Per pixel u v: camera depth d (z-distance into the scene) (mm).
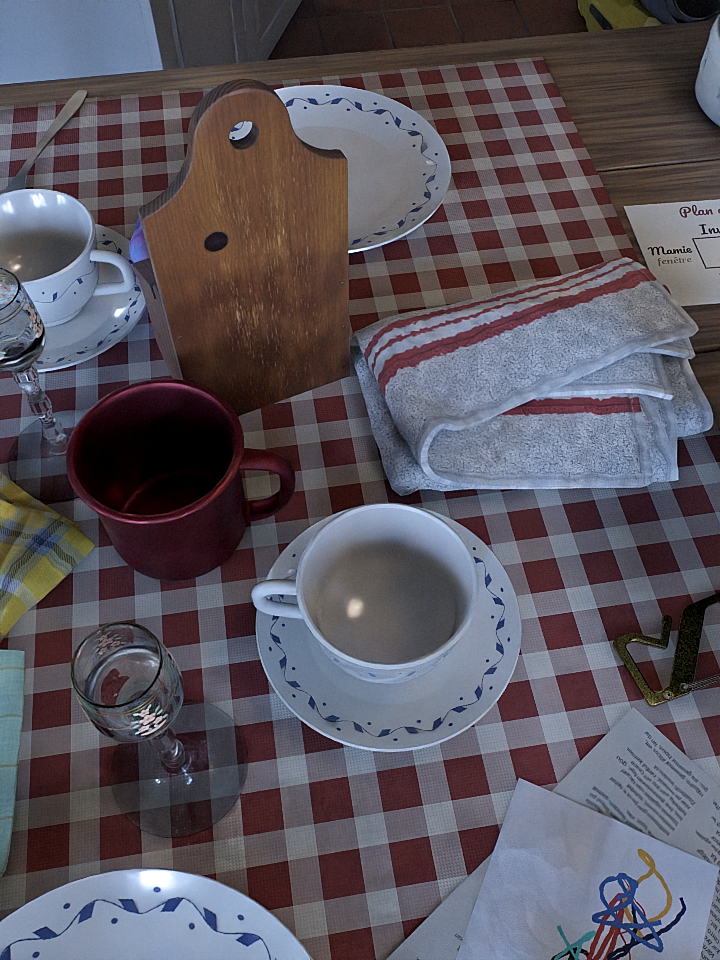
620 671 468
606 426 530
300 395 567
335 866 415
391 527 456
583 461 519
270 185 428
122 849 419
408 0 2197
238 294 475
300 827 425
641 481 516
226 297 473
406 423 508
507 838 421
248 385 539
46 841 421
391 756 443
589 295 578
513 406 532
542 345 548
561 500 525
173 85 749
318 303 508
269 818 427
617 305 569
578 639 478
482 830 424
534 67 764
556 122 722
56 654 472
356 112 707
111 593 491
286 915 404
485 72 759
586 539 511
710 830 424
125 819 426
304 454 543
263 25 1996
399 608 469
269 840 421
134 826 424
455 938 399
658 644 472
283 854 418
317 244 472
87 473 461
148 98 737
